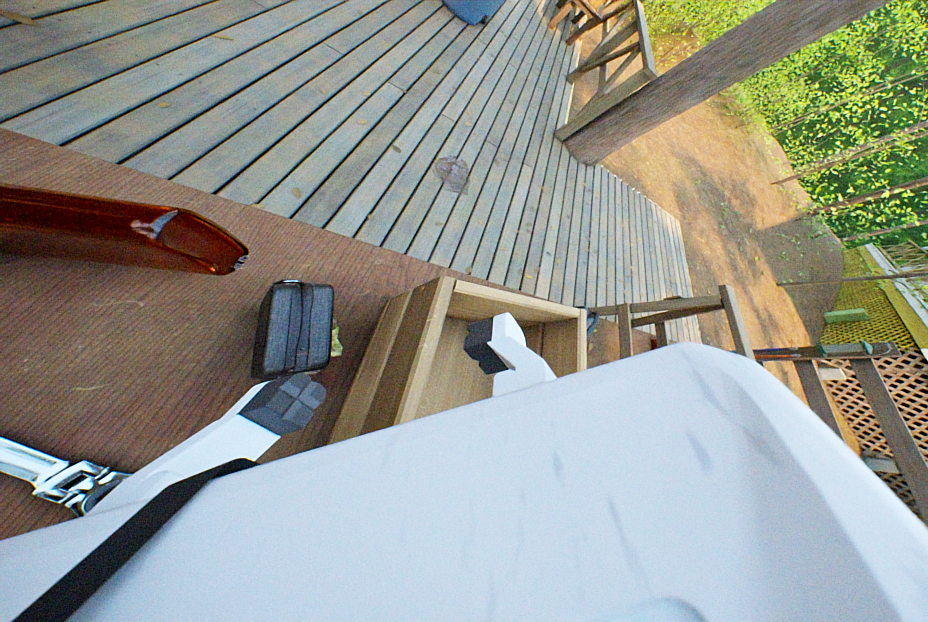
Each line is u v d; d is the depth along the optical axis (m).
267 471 0.065
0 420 0.226
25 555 0.061
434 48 1.938
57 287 0.264
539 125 2.390
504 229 1.681
